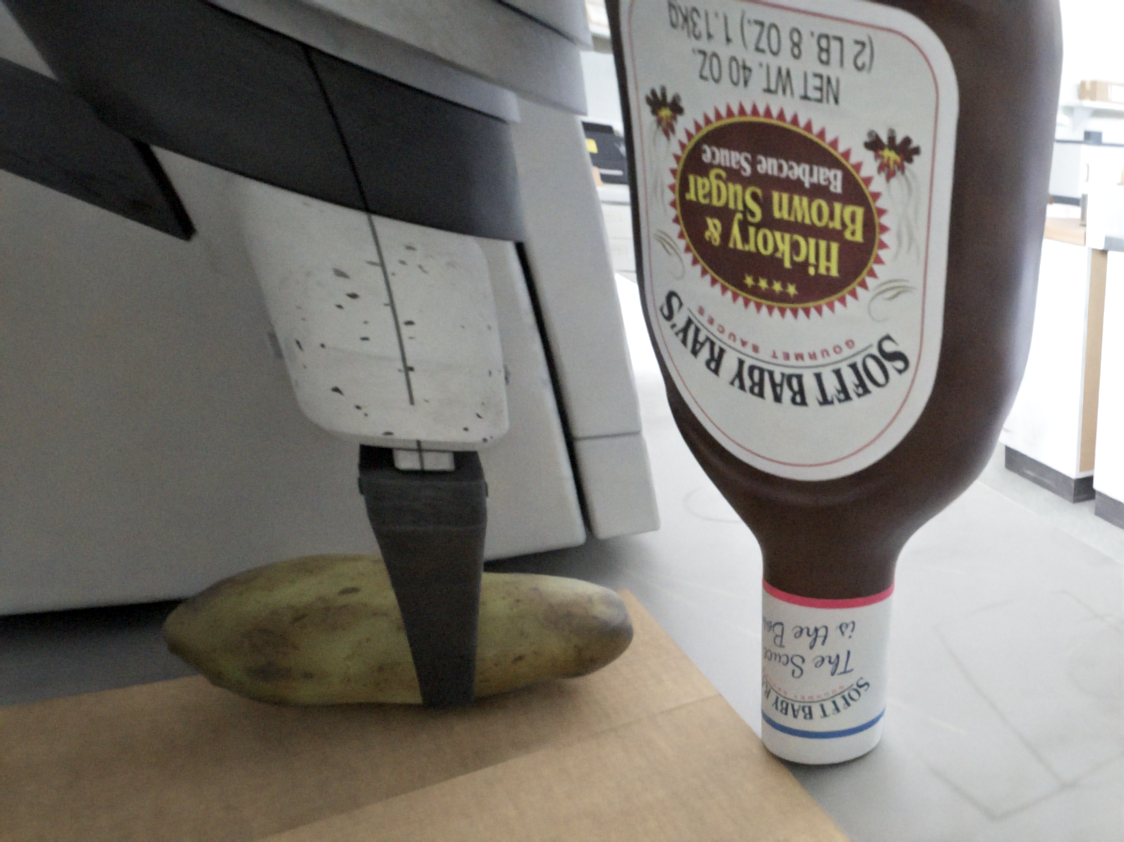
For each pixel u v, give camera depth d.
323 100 0.228
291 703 0.285
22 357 0.312
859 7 0.196
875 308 0.218
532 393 0.368
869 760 0.296
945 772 0.292
